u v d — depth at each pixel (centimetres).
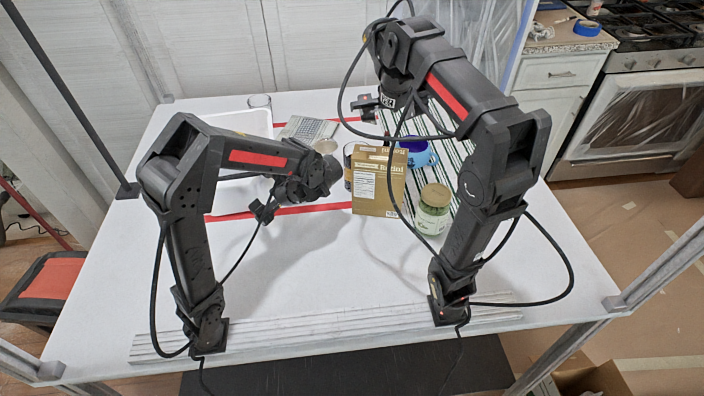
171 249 48.1
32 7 124.7
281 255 86.8
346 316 73.9
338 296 79.2
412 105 73.2
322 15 136.9
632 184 226.7
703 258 188.8
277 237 90.5
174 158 48.8
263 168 57.2
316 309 77.2
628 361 153.9
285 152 59.7
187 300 59.9
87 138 164.1
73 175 170.2
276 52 144.9
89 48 136.4
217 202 90.9
